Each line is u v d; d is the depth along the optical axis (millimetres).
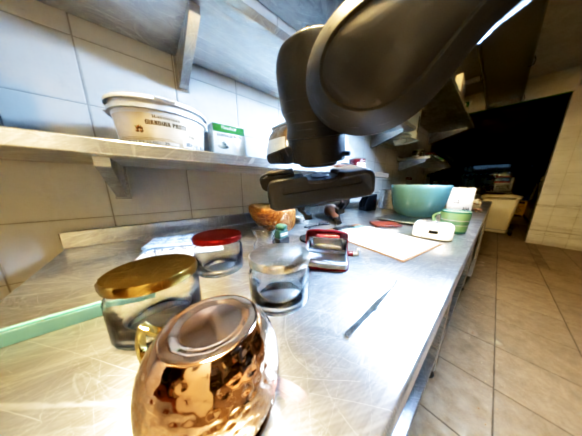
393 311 242
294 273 344
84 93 448
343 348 187
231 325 123
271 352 125
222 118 668
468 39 93
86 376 157
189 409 88
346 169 299
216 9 396
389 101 114
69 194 461
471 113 2957
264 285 302
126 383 152
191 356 99
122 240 523
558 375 795
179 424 86
